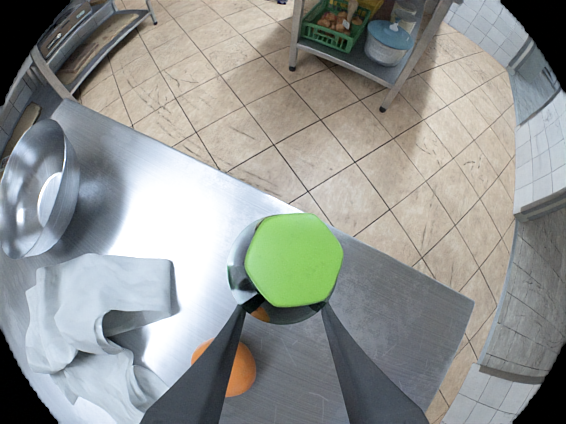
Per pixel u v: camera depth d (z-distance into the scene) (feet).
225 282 0.937
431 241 4.019
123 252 0.936
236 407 0.824
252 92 4.489
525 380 1.925
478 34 5.296
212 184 1.021
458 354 3.571
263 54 4.749
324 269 0.220
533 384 1.607
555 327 3.665
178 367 0.847
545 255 4.122
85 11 2.675
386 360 0.894
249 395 0.840
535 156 3.803
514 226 4.208
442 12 2.100
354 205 4.083
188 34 4.865
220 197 1.010
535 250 4.126
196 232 0.973
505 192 4.377
